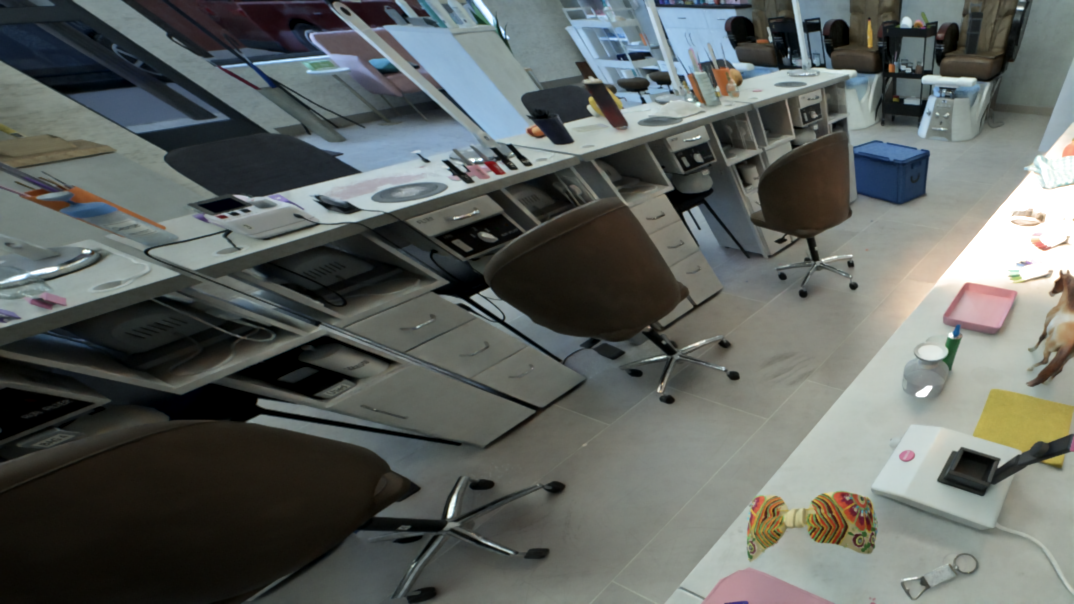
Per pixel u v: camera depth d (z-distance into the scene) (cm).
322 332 84.1
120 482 46.3
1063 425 47.1
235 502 54.7
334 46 361.4
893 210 252.8
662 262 101.7
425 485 118.7
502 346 116.2
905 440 42.1
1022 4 301.0
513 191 113.9
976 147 341.2
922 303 66.1
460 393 112.5
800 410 138.4
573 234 75.0
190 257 70.3
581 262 79.6
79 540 44.3
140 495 47.5
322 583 99.8
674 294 108.4
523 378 126.0
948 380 53.8
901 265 205.9
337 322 85.3
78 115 171.2
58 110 167.6
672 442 129.2
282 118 363.4
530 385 129.1
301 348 86.7
